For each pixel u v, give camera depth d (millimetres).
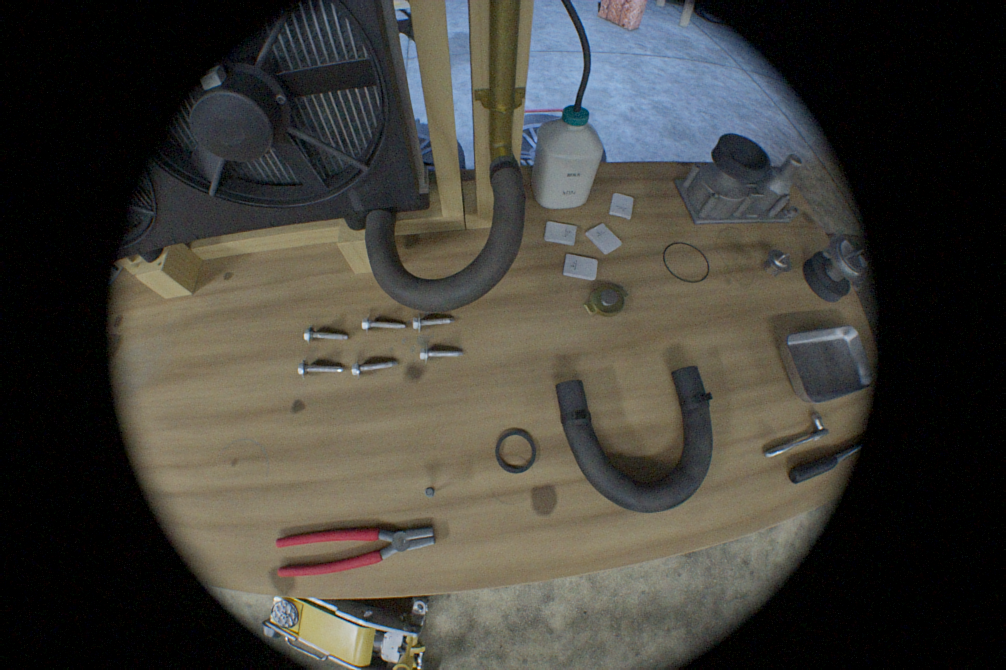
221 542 409
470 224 626
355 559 402
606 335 549
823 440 474
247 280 588
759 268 612
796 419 490
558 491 452
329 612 906
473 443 478
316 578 400
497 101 385
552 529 432
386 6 263
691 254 621
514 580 406
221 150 282
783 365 529
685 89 2268
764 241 641
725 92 2298
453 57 2371
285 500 439
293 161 375
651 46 2563
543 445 477
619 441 480
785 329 558
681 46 2616
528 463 463
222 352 529
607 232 629
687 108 2154
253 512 430
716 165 573
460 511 441
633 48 2521
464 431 484
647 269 605
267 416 488
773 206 643
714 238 640
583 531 431
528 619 1001
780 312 572
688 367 484
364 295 576
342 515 435
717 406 501
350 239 519
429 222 608
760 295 587
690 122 2081
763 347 543
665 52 2529
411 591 398
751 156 586
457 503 445
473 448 475
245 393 501
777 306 577
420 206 497
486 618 1002
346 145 400
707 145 1982
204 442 467
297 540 408
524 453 473
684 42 2667
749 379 519
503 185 406
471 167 1837
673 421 492
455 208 584
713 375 522
